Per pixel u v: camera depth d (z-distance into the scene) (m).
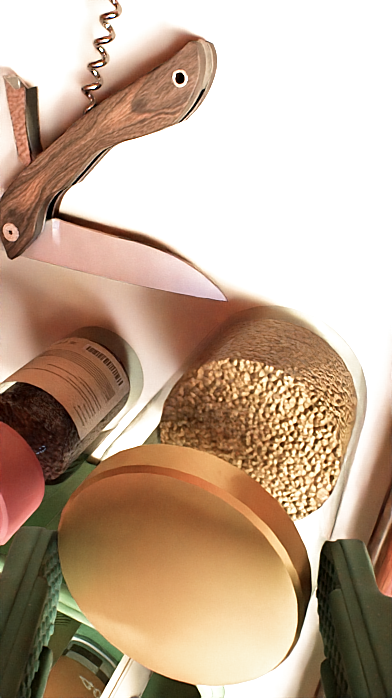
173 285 0.265
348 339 0.258
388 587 0.246
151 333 0.290
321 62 0.225
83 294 0.295
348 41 0.220
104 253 0.271
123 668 0.289
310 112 0.232
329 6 0.218
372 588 0.167
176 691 0.365
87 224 0.281
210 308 0.275
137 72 0.249
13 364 0.325
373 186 0.234
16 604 0.159
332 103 0.228
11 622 0.154
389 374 0.257
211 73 0.233
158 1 0.237
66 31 0.253
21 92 0.253
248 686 0.349
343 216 0.241
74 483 0.309
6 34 0.262
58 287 0.298
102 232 0.280
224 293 0.270
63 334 0.307
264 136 0.241
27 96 0.263
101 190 0.273
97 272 0.275
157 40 0.242
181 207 0.263
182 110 0.229
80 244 0.274
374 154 0.230
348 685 0.144
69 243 0.275
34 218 0.267
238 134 0.244
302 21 0.222
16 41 0.262
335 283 0.252
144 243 0.263
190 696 0.363
